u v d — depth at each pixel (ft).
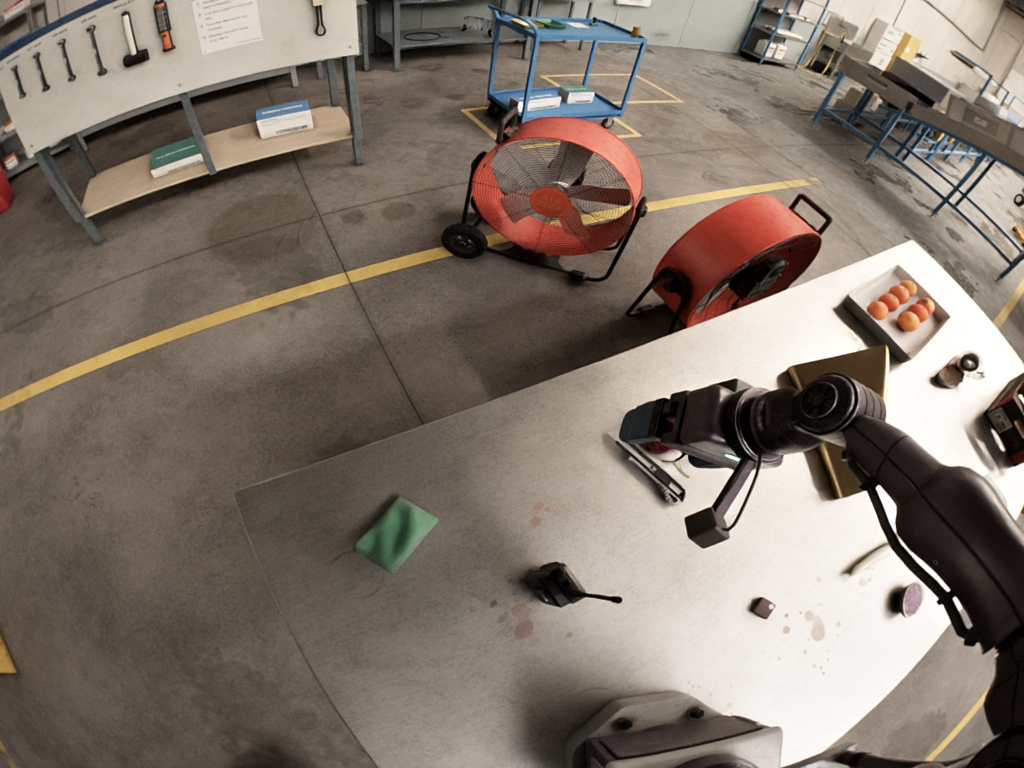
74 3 4.862
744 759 1.006
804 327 3.016
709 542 0.979
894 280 3.545
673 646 1.789
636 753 1.136
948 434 2.636
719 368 2.714
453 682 1.624
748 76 15.061
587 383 2.551
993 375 3.082
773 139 11.239
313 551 1.882
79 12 2.610
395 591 1.833
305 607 1.730
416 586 1.858
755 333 2.917
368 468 2.144
